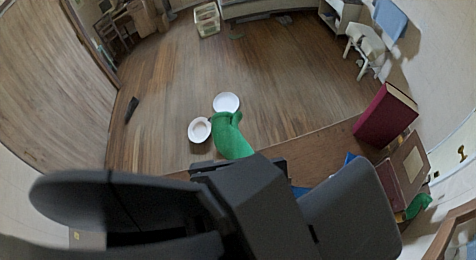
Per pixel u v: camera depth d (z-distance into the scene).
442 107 0.594
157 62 2.145
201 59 2.000
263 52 1.916
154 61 2.174
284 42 1.974
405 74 1.076
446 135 0.553
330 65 1.714
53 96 0.768
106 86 1.737
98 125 1.467
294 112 1.483
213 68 1.886
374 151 0.431
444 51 0.445
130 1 2.067
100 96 1.592
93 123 1.378
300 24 2.160
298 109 1.492
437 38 0.493
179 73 1.938
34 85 0.505
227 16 2.003
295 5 2.016
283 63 1.792
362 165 0.055
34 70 0.489
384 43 1.217
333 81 1.599
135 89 1.955
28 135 0.425
